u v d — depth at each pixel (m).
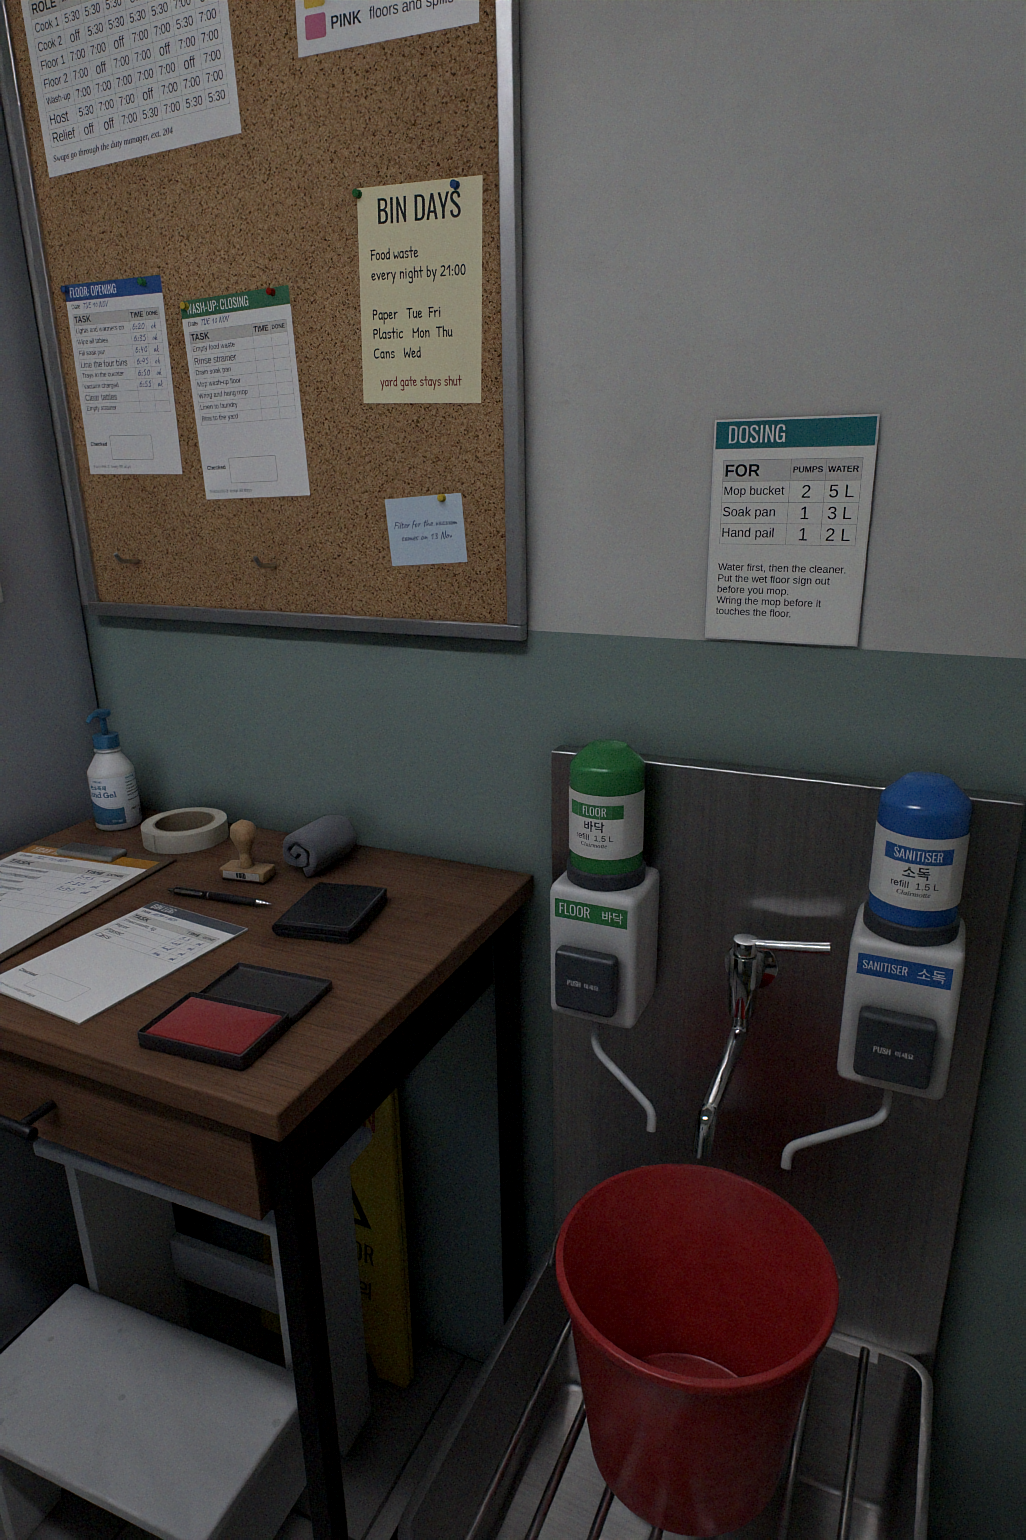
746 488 0.924
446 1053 1.312
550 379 0.978
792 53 0.809
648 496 0.971
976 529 0.856
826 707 0.958
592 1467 1.215
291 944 0.995
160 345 1.149
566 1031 1.174
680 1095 1.131
